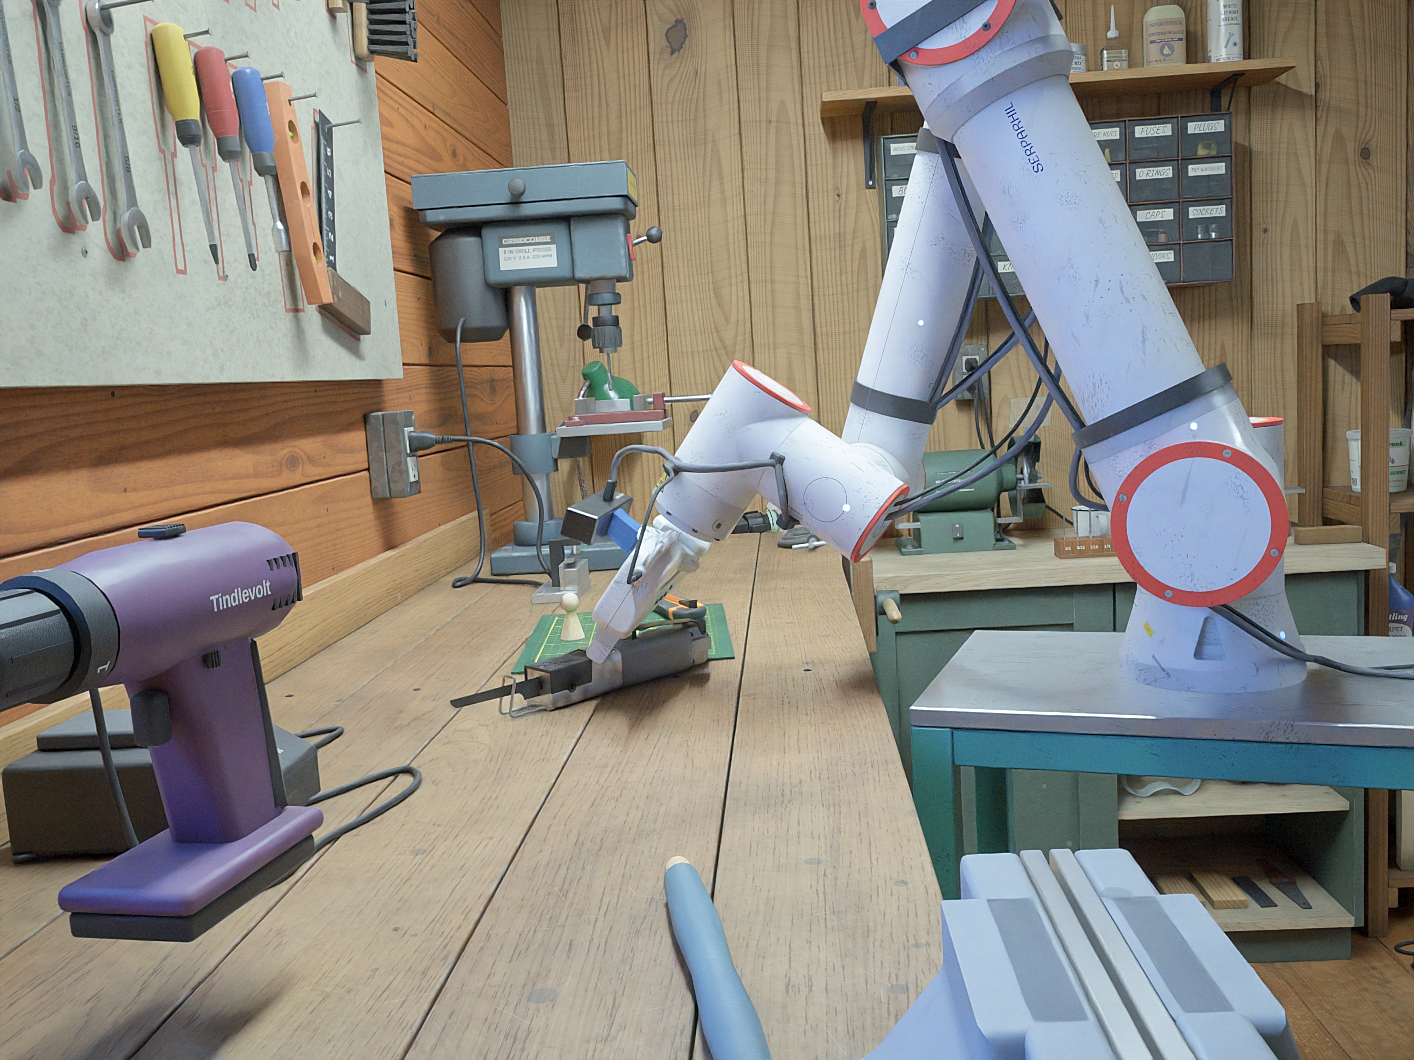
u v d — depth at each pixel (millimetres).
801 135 2696
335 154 1524
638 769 921
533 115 2718
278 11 1369
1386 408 2375
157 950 665
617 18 2684
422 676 1267
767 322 2750
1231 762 946
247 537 597
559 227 1887
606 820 818
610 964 616
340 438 1583
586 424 1930
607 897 696
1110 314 900
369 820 848
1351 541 2334
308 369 1399
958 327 1097
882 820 788
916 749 1032
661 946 632
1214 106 2642
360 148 1618
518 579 1810
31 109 900
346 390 1615
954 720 1017
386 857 778
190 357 1121
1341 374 2705
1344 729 914
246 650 593
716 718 1044
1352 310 2687
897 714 2357
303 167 1349
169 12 1118
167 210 1094
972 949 335
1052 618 2320
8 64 857
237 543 587
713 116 2700
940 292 1097
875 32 921
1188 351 908
